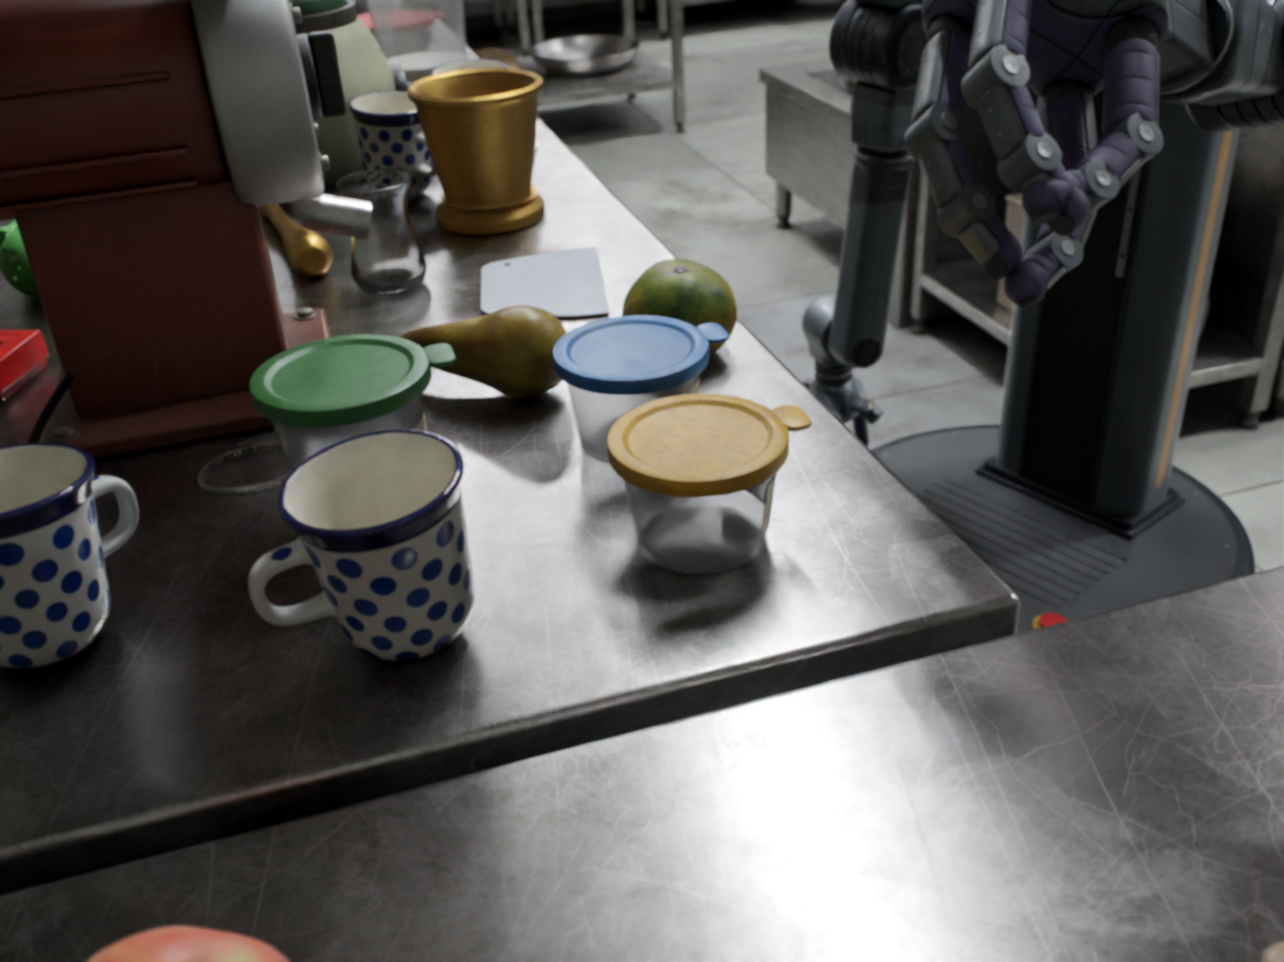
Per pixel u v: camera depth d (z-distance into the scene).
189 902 0.454
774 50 5.749
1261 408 2.376
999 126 0.520
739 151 4.313
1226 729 0.503
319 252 1.006
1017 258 0.556
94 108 0.685
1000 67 0.517
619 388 0.677
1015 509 1.721
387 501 0.581
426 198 1.201
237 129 0.701
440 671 0.563
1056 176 0.514
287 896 0.454
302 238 1.004
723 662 0.556
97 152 0.697
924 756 0.498
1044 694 0.527
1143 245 1.481
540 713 0.534
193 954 0.344
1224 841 0.453
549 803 0.487
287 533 0.675
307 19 1.178
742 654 0.561
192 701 0.554
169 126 0.701
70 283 0.748
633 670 0.555
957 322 2.928
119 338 0.770
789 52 5.691
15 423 0.813
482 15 6.466
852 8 1.496
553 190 1.201
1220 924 0.421
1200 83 0.861
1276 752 0.490
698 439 0.615
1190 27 0.831
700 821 0.474
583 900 0.445
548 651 0.571
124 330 0.769
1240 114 0.959
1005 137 0.519
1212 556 1.600
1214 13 0.865
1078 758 0.493
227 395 0.800
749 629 0.577
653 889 0.447
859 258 1.648
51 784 0.512
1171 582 1.556
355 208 0.808
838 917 0.432
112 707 0.554
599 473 0.714
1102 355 1.582
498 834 0.474
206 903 0.453
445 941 0.432
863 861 0.454
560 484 0.705
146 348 0.777
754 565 0.623
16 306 1.003
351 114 1.210
